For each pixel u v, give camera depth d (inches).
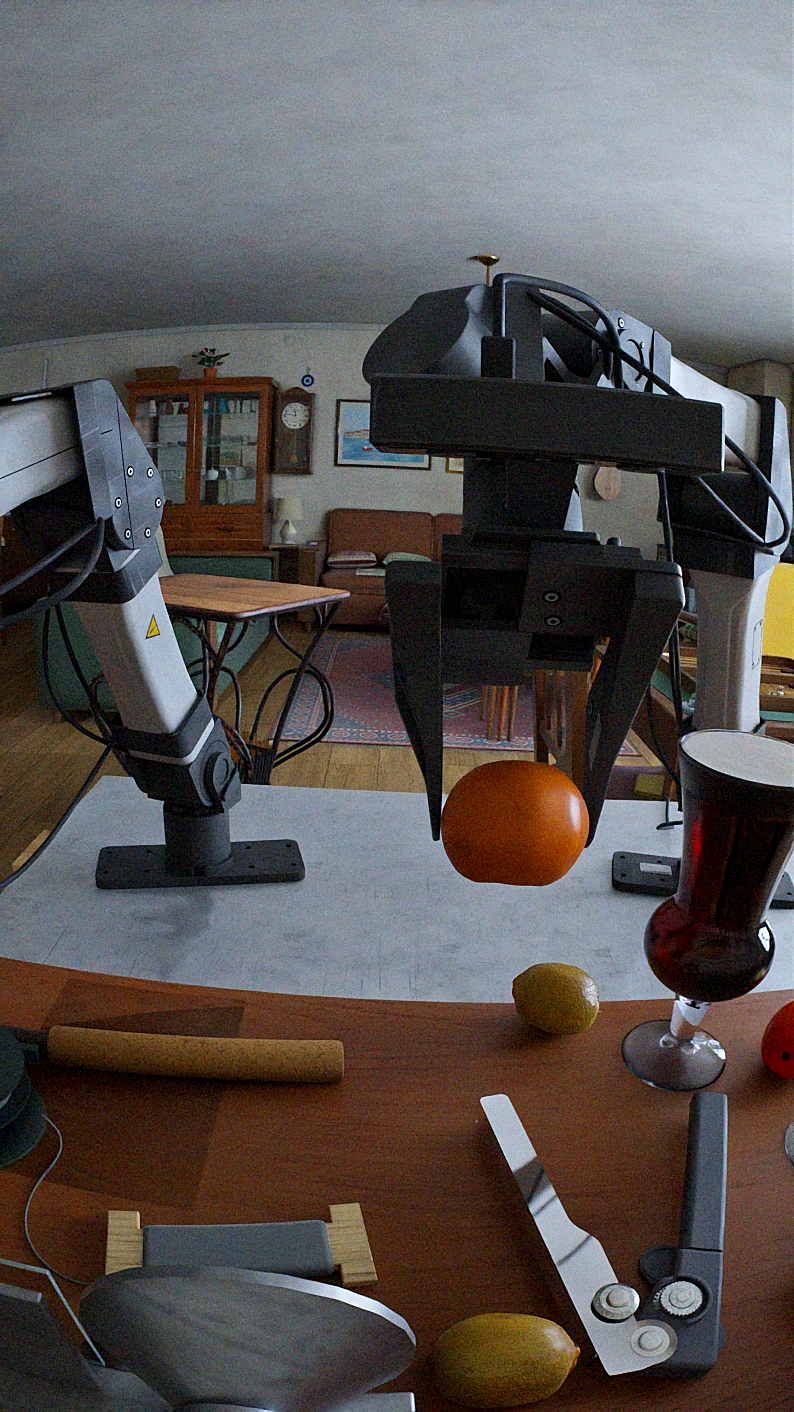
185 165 88.90
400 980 22.41
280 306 191.49
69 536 18.19
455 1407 8.07
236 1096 15.10
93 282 151.98
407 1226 11.94
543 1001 16.84
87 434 15.61
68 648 21.37
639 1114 14.72
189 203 106.14
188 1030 17.08
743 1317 9.10
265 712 140.87
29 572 14.61
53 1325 5.69
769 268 110.47
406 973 22.77
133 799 33.93
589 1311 9.11
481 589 12.67
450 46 54.91
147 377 210.22
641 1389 8.04
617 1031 17.58
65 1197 11.63
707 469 9.23
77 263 134.56
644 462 9.33
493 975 22.77
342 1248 11.10
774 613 117.33
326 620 84.80
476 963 23.38
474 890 27.84
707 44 44.67
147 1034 15.46
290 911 25.88
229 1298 5.47
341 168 93.24
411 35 53.00
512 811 11.49
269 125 76.83
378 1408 6.74
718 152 69.72
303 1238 11.19
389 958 23.51
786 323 144.44
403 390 9.34
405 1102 15.26
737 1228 11.20
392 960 23.41
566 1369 7.67
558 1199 11.60
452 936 24.85
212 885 27.16
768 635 119.38
